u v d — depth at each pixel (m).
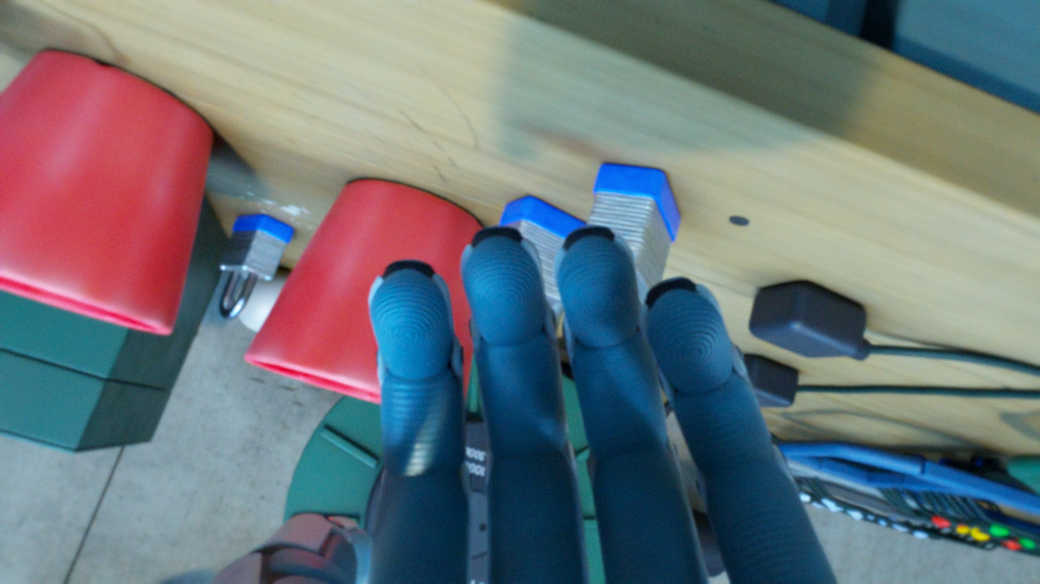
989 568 0.851
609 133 0.240
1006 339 0.314
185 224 0.326
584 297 0.116
